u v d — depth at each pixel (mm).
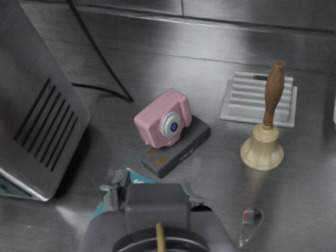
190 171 430
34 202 408
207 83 504
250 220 378
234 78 467
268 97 326
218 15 462
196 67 520
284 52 490
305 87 500
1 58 289
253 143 404
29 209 404
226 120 470
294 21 452
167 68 518
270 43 479
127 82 504
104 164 435
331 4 423
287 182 423
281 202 410
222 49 503
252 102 449
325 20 445
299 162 437
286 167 434
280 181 424
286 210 405
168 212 116
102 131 460
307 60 498
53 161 381
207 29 474
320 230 393
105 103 484
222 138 455
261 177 426
